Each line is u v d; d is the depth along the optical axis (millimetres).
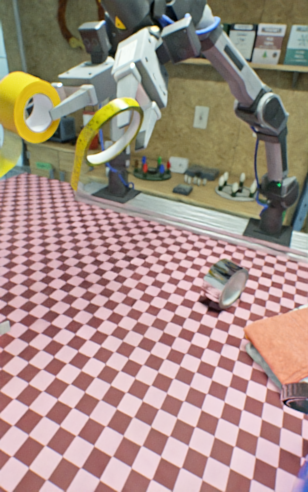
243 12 1651
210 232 952
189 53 423
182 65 1899
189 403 480
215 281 633
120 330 600
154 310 656
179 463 406
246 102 632
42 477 382
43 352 542
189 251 876
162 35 412
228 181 1959
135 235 934
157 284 734
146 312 648
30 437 421
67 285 706
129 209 1050
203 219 975
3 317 607
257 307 688
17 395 471
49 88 444
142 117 353
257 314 668
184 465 405
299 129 1786
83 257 811
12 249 819
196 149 2101
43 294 674
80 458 403
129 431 437
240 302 699
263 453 424
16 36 2299
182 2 446
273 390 510
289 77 1694
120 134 992
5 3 2217
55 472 387
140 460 406
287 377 487
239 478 396
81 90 494
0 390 476
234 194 1671
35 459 398
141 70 383
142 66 379
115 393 485
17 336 569
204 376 524
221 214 1019
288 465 414
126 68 370
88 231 935
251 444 434
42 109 477
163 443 426
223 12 1689
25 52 2327
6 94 414
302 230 2008
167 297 695
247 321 647
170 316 643
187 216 986
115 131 987
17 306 636
